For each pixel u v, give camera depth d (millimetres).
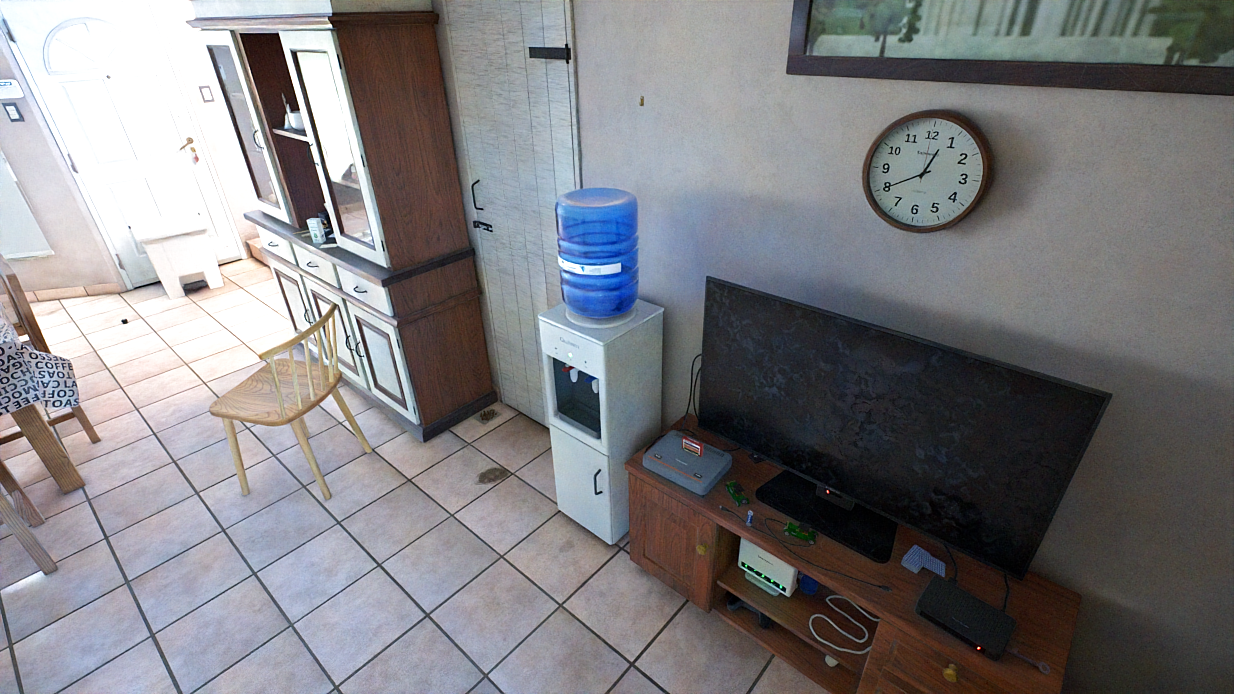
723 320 1725
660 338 2089
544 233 2394
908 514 1564
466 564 2270
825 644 1707
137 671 1926
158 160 4550
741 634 1991
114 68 4194
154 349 3819
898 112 1371
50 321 4214
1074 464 1245
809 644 1852
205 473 2761
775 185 1648
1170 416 1252
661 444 1936
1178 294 1166
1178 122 1072
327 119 2577
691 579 1963
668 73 1735
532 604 2110
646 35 1735
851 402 1546
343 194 2732
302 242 2909
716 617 2049
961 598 1434
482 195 2576
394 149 2369
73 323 4177
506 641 1989
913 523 1565
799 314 1546
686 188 1854
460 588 2178
